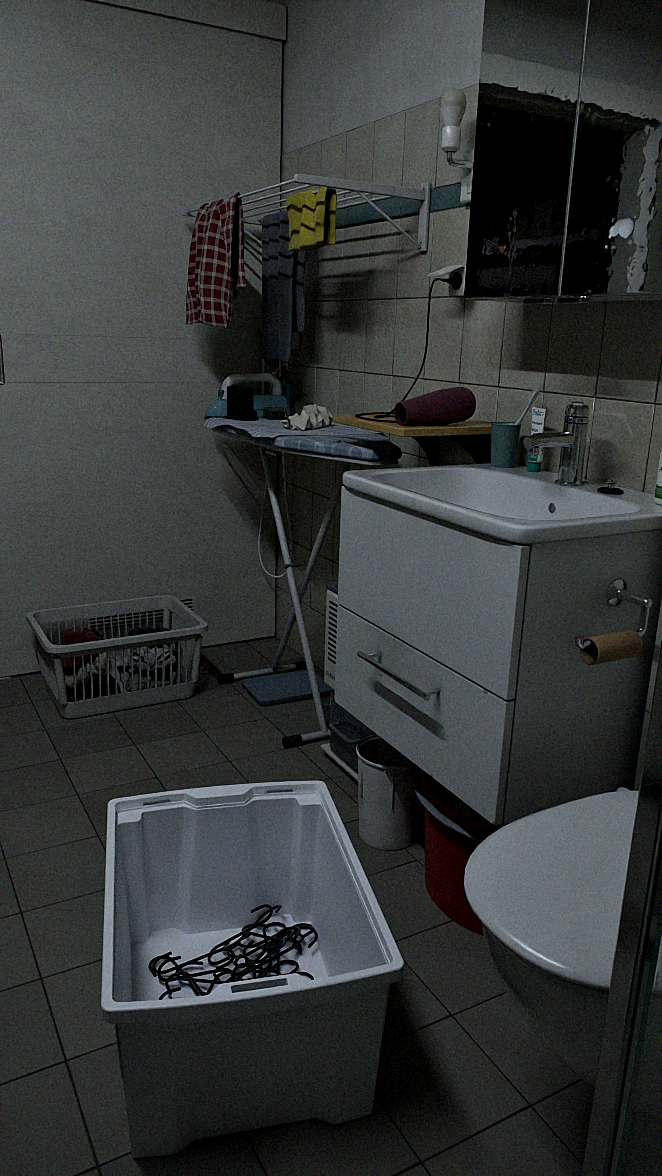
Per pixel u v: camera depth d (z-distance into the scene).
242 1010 1.124
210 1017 1.117
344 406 2.623
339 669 1.879
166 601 2.911
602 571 1.408
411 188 2.109
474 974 1.575
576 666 1.439
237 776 2.246
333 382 2.667
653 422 1.616
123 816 1.564
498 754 1.417
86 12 2.417
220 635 3.153
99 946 1.614
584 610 1.412
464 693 1.481
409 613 1.606
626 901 0.590
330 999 1.156
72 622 2.869
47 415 2.655
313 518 2.890
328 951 1.552
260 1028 1.187
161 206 2.653
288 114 2.742
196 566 3.033
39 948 1.604
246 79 2.675
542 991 1.012
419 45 2.117
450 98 1.860
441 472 1.860
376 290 2.396
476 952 1.632
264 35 2.651
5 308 2.518
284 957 1.595
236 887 1.649
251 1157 1.212
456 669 1.494
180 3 2.513
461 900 1.685
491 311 1.983
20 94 2.393
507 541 1.340
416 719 1.626
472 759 1.482
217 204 2.377
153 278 2.699
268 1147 1.228
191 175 2.672
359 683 1.807
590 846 1.171
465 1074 1.361
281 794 1.652
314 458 2.834
